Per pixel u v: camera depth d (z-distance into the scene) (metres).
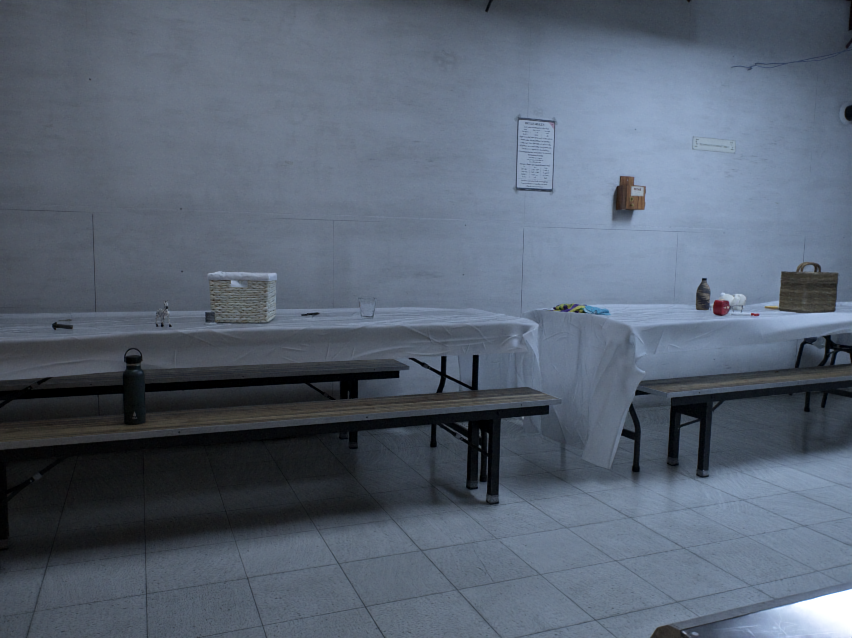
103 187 3.442
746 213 5.025
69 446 2.294
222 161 3.639
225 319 2.961
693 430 4.246
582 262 4.543
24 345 2.394
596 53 4.415
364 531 2.649
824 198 5.302
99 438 2.310
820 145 5.227
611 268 4.634
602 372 3.234
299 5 3.701
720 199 4.921
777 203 5.127
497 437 2.928
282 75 3.706
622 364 3.232
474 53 4.104
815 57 4.823
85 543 2.498
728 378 3.572
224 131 3.627
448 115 4.084
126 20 3.402
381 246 4.016
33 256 3.360
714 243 4.943
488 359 3.609
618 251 4.641
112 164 3.446
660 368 4.881
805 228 5.261
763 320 3.556
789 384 3.515
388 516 2.801
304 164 3.800
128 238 3.509
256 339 2.692
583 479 3.299
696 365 5.002
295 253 3.834
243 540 2.549
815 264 4.097
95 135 3.405
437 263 4.159
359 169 3.918
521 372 3.308
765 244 5.126
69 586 2.185
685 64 4.683
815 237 5.310
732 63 4.831
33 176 3.324
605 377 3.232
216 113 3.603
